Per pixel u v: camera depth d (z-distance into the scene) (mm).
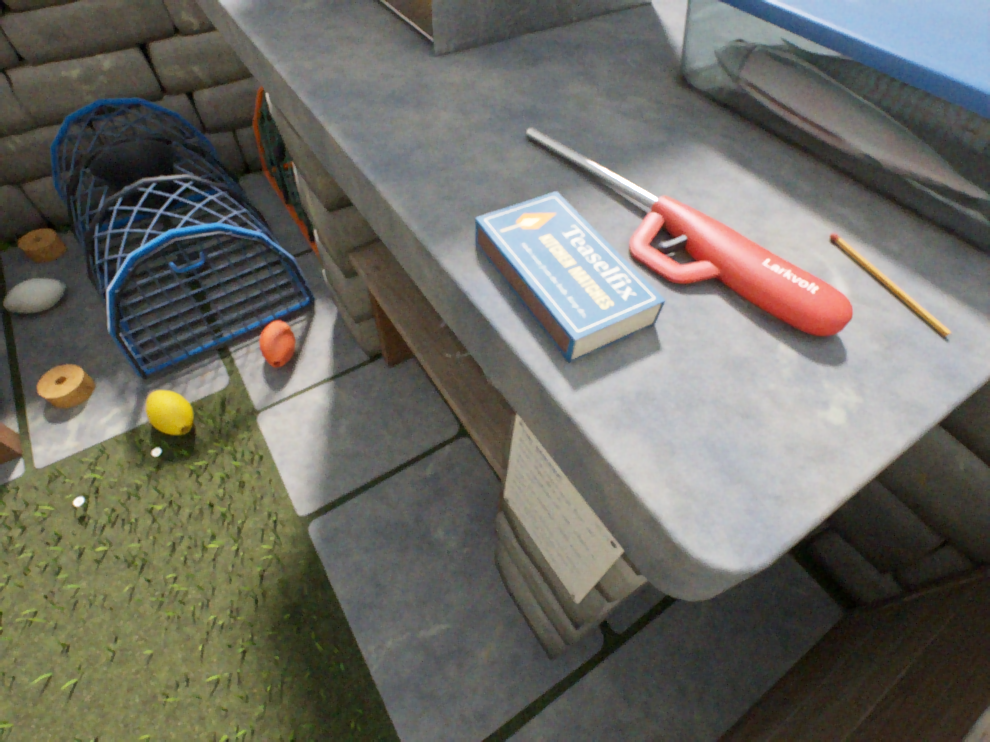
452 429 1130
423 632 892
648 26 555
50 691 827
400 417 1144
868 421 267
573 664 871
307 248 1459
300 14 544
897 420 267
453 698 837
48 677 838
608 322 273
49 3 1160
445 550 976
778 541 228
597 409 265
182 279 1371
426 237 340
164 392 1087
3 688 827
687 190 381
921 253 347
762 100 438
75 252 1419
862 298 320
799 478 246
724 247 314
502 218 322
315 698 833
